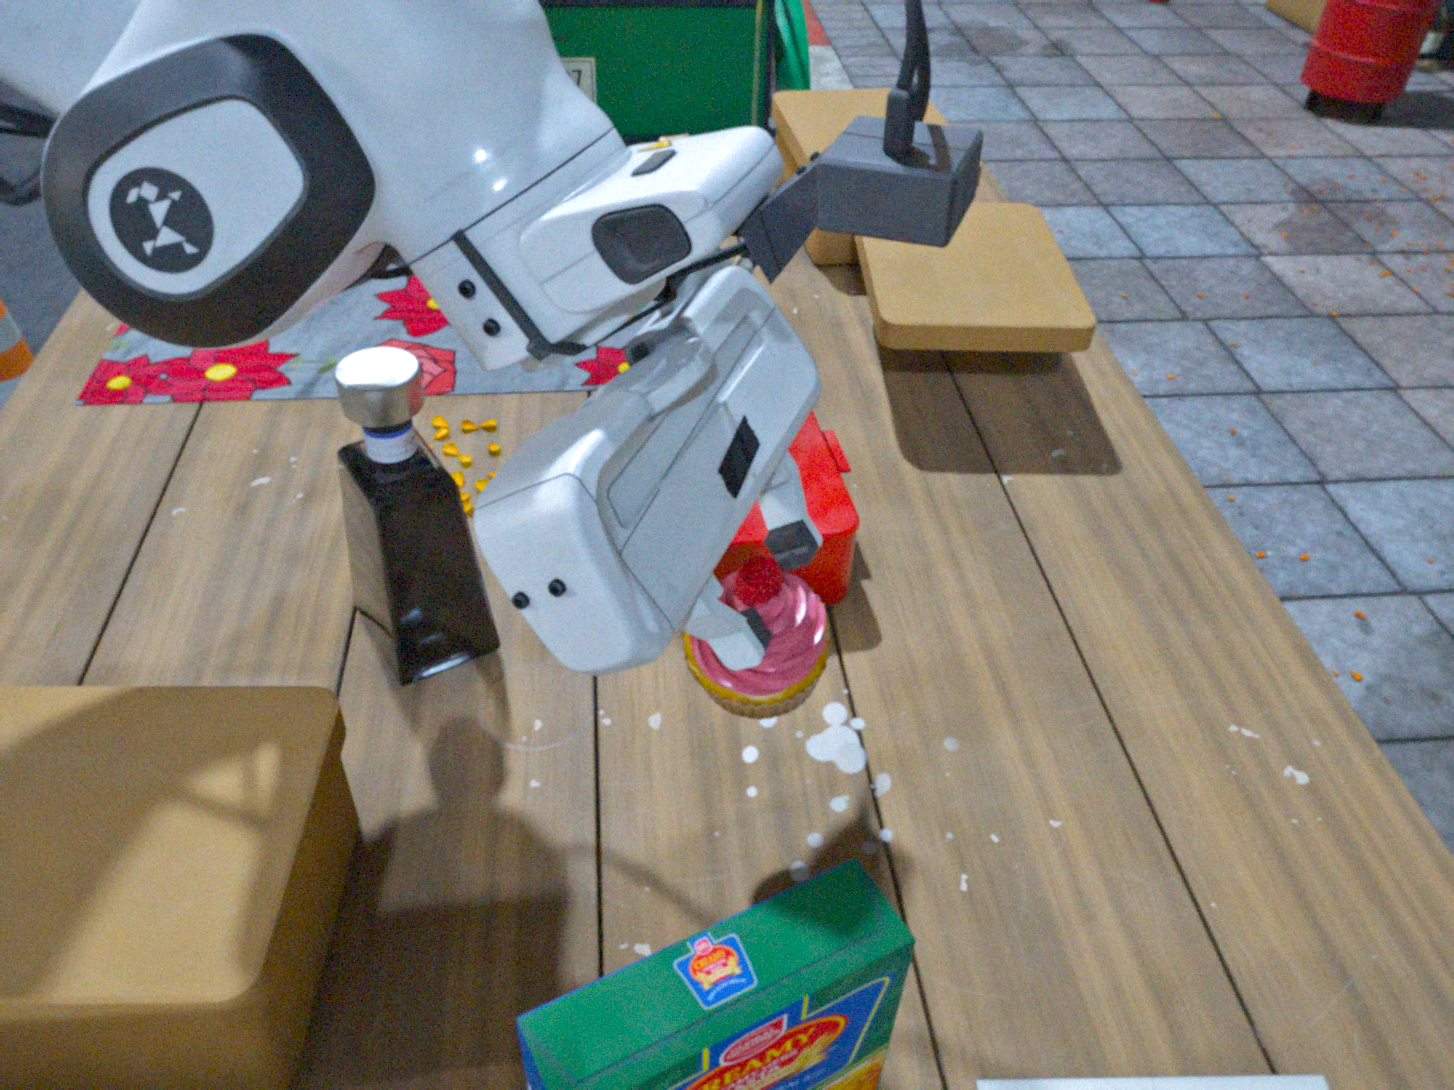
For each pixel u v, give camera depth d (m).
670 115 2.051
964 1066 0.486
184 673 0.642
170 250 0.362
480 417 0.840
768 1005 0.368
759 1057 0.381
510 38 0.365
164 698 0.510
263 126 0.348
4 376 1.788
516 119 0.369
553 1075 0.349
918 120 0.381
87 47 0.449
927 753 0.613
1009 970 0.519
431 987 0.506
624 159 0.394
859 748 0.615
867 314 0.970
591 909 0.537
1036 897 0.548
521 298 0.383
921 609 0.698
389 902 0.537
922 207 0.336
